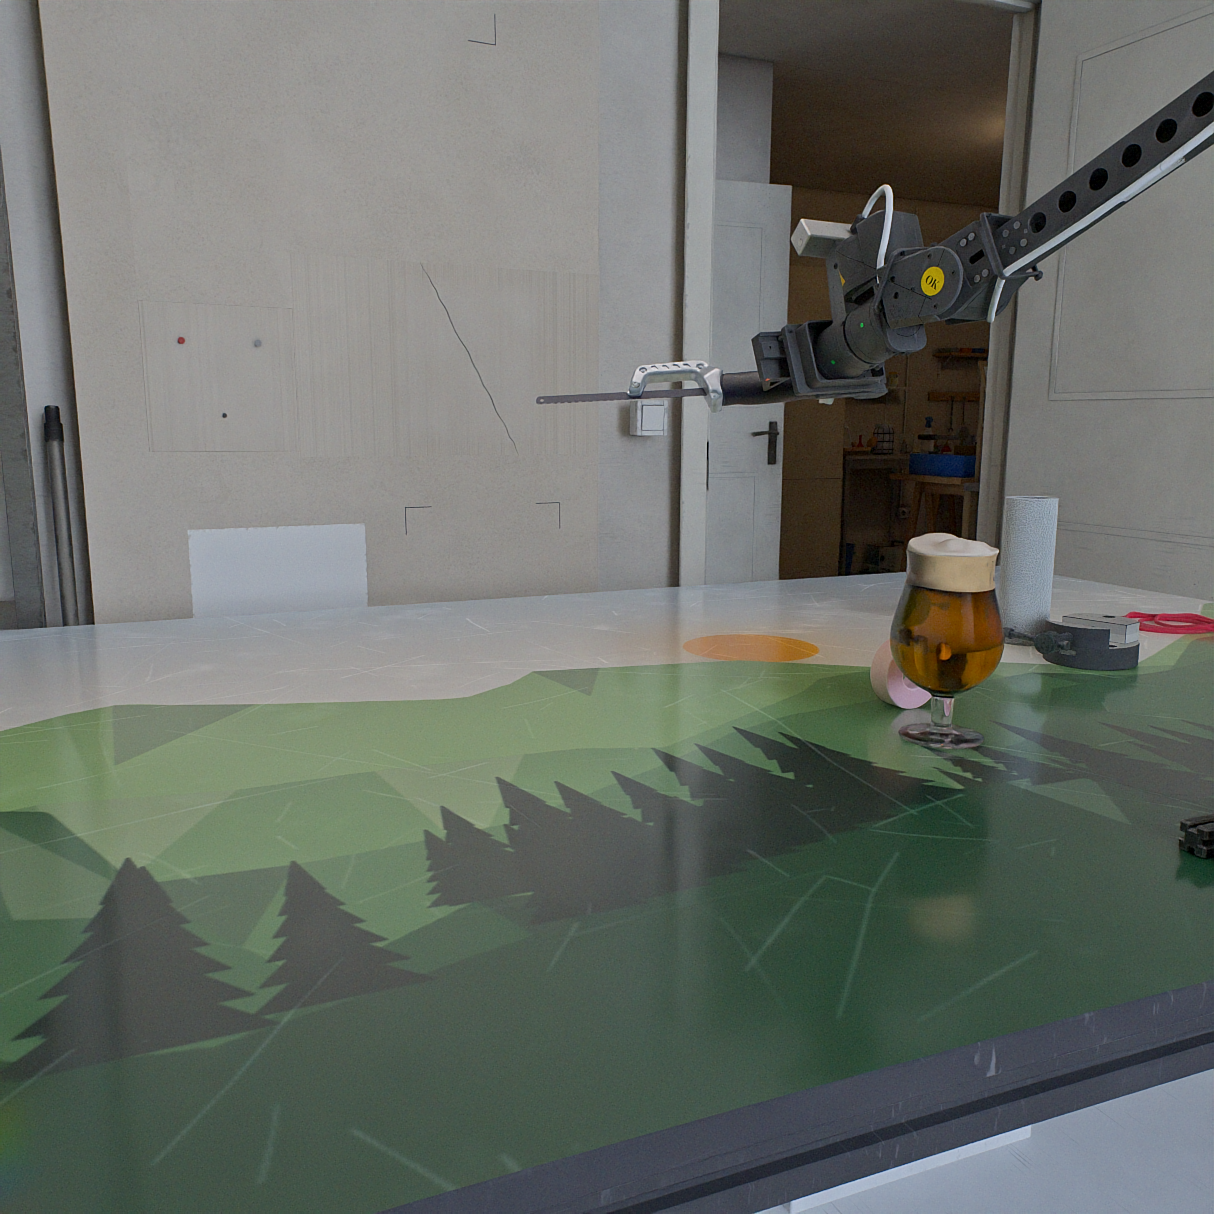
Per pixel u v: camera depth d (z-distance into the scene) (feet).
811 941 1.968
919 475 18.924
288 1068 1.587
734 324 15.322
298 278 6.220
